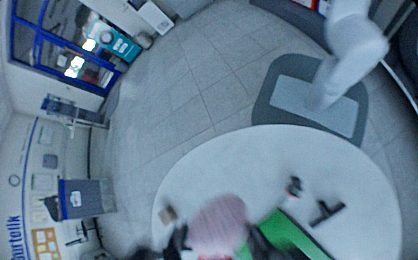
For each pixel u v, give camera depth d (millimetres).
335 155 151
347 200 120
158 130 1189
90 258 1470
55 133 2178
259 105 456
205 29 1174
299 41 636
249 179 228
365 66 90
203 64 1056
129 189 1332
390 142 253
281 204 186
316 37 527
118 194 1497
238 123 795
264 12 820
